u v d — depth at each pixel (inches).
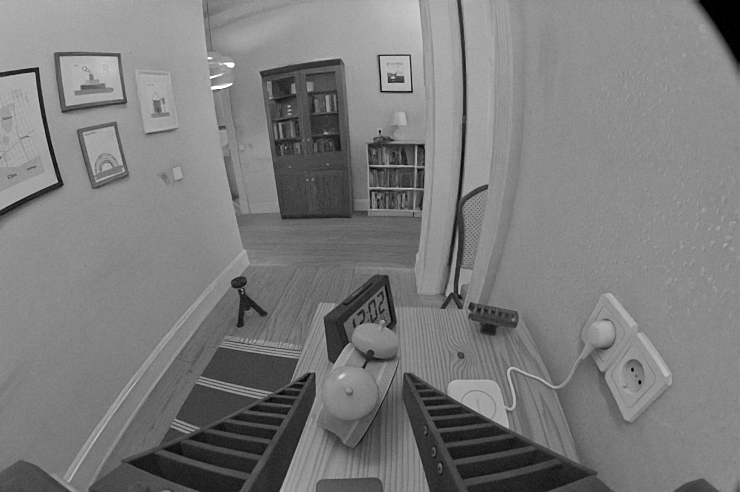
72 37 20.10
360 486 8.86
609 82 5.60
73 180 31.14
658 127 3.78
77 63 23.50
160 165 51.93
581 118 8.69
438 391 3.64
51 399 26.97
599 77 6.12
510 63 13.20
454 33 36.02
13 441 17.77
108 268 41.34
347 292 78.61
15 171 19.83
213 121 68.65
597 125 7.58
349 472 9.73
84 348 35.42
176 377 54.82
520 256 18.56
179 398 49.75
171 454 2.01
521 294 18.24
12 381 20.46
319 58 92.00
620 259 7.52
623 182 6.74
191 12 44.86
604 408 7.31
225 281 84.05
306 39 94.83
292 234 120.51
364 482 9.00
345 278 85.17
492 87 39.96
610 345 7.61
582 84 7.59
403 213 128.90
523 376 12.29
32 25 11.87
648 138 4.52
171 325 60.15
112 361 41.71
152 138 47.65
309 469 10.00
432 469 2.28
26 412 21.68
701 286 2.89
